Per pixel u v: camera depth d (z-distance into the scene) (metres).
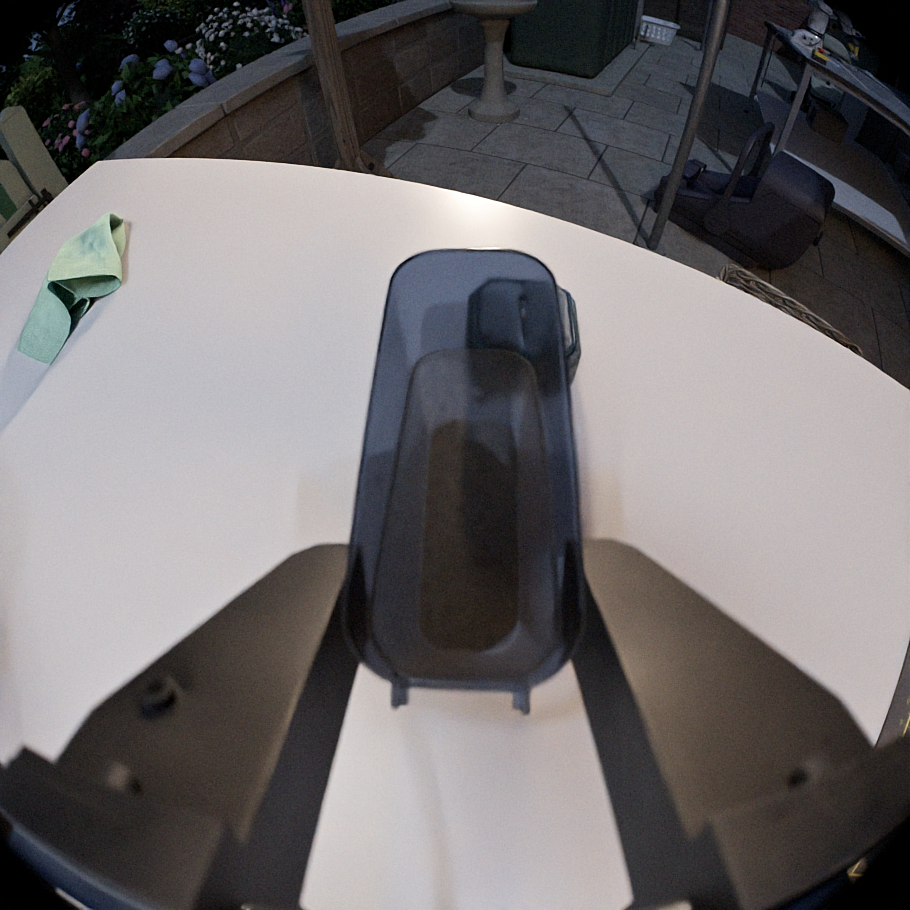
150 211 0.336
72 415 0.234
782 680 0.051
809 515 0.179
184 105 1.250
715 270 1.491
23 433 0.232
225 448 0.214
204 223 0.310
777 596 0.165
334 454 0.209
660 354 0.224
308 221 0.294
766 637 0.158
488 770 0.146
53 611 0.178
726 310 0.237
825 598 0.161
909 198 2.013
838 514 0.177
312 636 0.070
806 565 0.169
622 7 2.131
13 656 0.165
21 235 0.386
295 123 1.571
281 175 0.332
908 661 0.135
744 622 0.162
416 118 2.148
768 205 1.191
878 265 1.549
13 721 0.147
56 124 1.333
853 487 0.183
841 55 1.735
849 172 1.604
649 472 0.196
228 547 0.191
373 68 1.762
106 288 0.284
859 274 1.505
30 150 0.731
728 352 0.223
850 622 0.153
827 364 0.217
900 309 1.410
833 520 0.176
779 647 0.155
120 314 0.271
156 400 0.232
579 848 0.128
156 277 0.285
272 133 1.497
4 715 0.148
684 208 1.498
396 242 0.274
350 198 0.303
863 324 1.364
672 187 1.258
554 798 0.139
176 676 0.058
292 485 0.203
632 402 0.212
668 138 2.005
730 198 1.273
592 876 0.121
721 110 2.290
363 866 0.129
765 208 1.209
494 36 1.655
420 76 2.111
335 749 0.071
